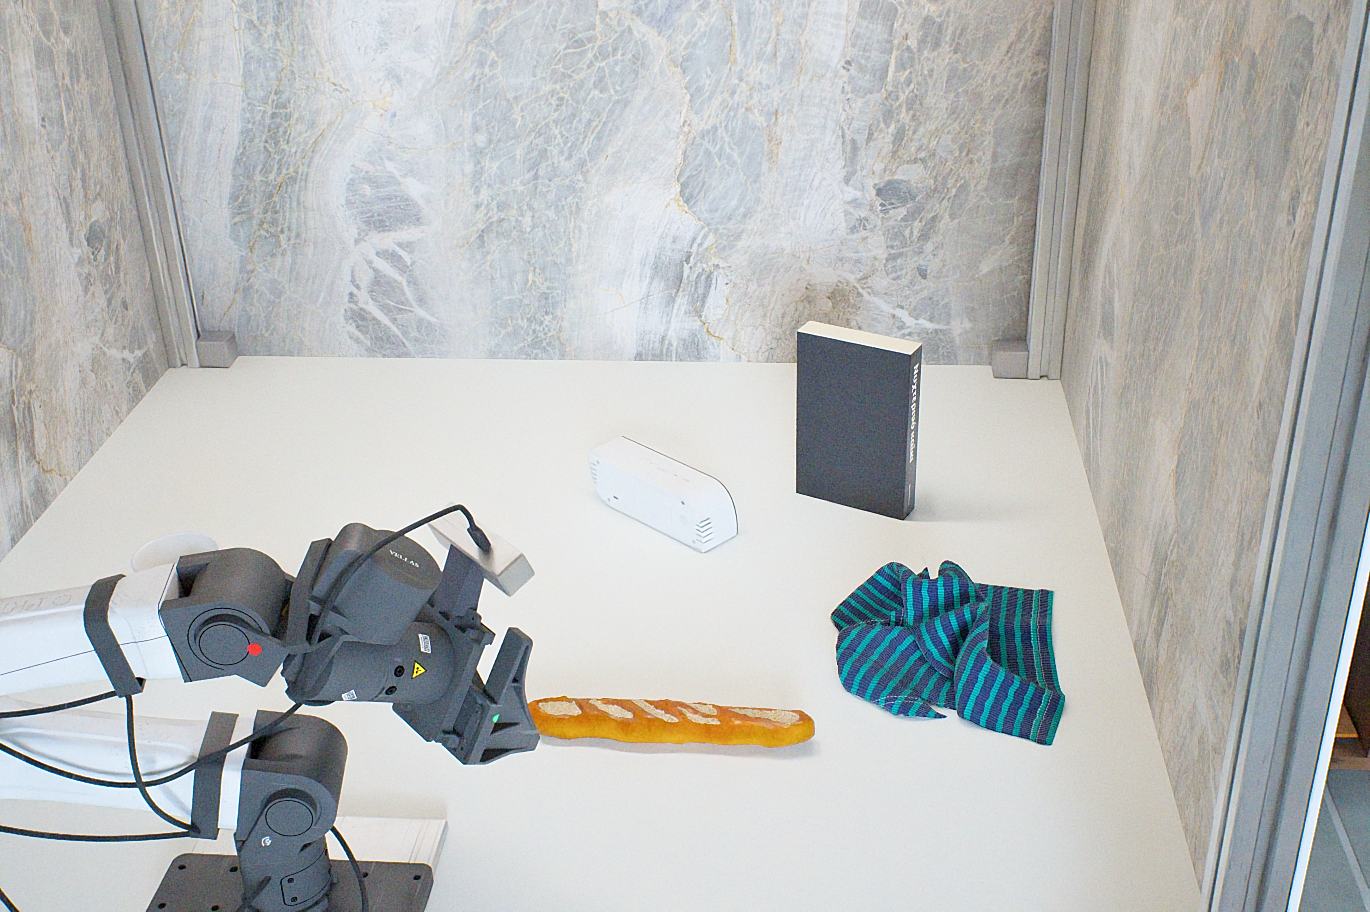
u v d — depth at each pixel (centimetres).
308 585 102.1
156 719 110.2
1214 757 113.0
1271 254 100.7
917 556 157.9
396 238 195.1
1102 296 163.2
